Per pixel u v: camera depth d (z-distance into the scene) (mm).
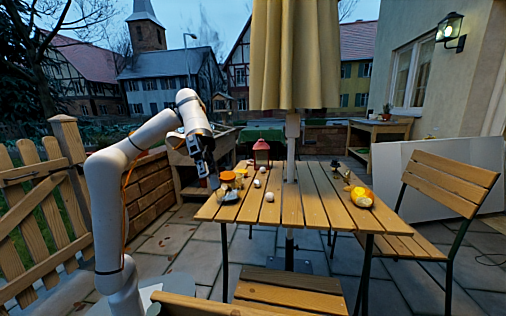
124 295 641
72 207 1246
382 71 3714
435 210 1660
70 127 1191
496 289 1105
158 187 1977
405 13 3008
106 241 549
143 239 1644
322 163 1323
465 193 797
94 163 484
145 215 1790
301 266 1299
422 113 2615
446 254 1370
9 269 963
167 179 2128
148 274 1288
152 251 1499
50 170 1097
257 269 789
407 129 2718
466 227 788
